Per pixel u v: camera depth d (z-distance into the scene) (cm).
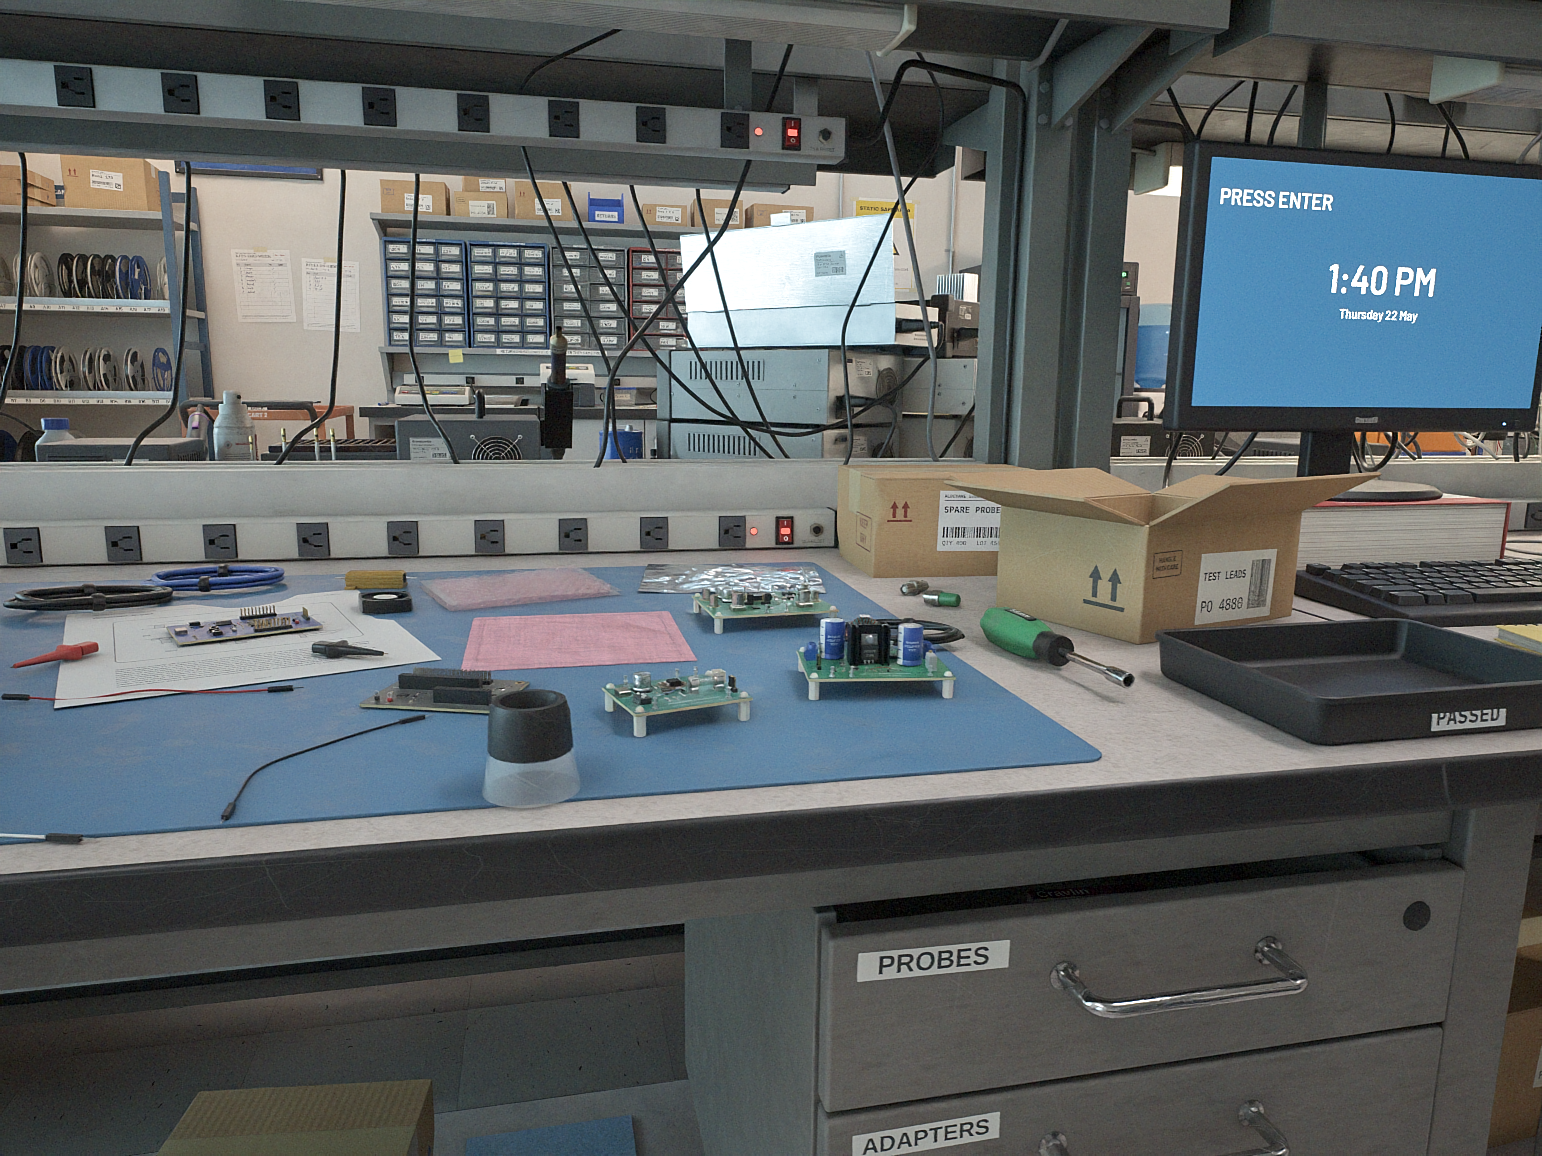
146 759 51.3
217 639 73.4
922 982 54.8
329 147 117.7
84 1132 139.0
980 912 56.1
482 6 86.4
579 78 129.6
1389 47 97.9
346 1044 158.0
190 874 41.1
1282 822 52.7
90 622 79.1
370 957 145.8
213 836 43.2
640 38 121.6
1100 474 101.4
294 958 49.1
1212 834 59.5
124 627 77.8
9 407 402.0
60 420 140.2
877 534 101.8
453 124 103.4
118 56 122.9
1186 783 50.9
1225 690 62.2
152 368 379.7
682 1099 117.5
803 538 119.8
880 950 53.9
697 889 53.0
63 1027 161.2
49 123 111.4
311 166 120.4
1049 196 123.1
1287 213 108.1
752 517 118.0
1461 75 107.8
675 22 89.7
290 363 421.2
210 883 41.4
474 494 114.6
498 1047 157.7
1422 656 71.6
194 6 111.2
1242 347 109.6
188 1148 92.7
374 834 43.6
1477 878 63.0
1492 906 63.7
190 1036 159.4
